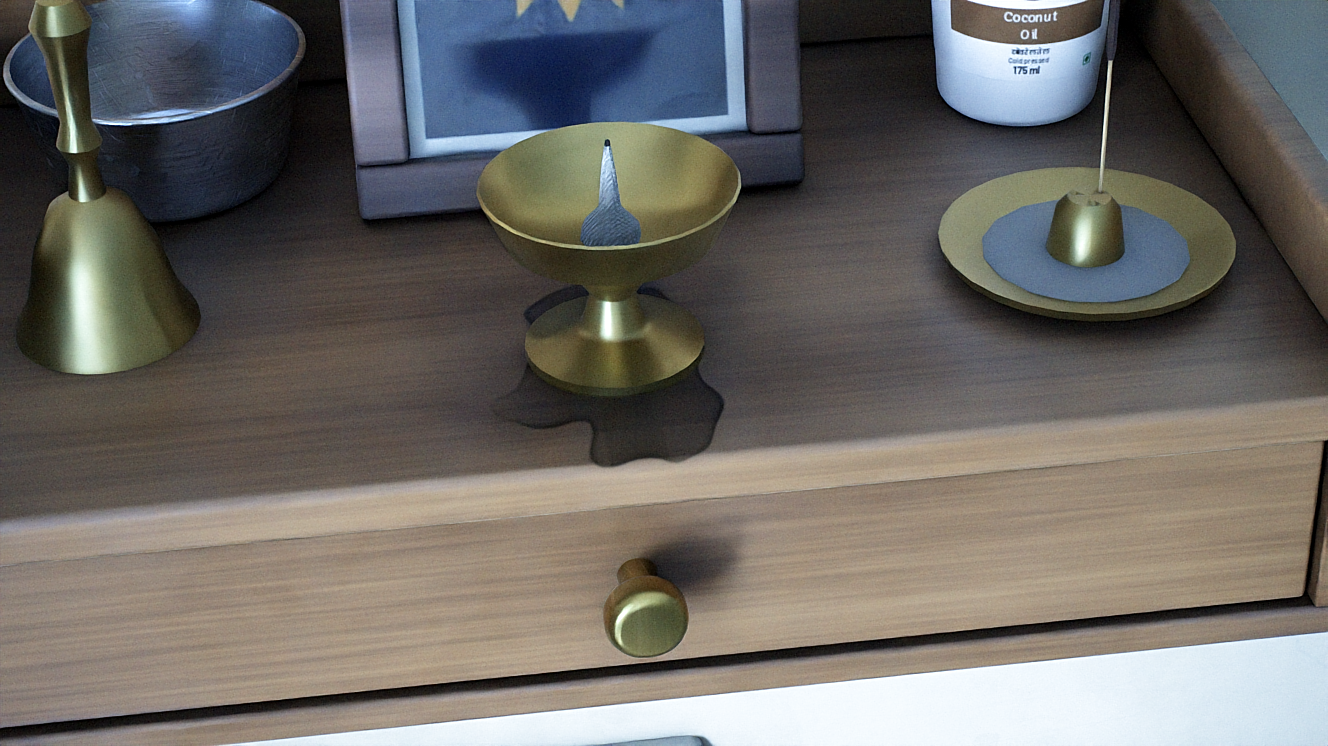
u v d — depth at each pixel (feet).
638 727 3.327
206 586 2.230
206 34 2.652
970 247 2.413
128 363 2.292
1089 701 3.403
